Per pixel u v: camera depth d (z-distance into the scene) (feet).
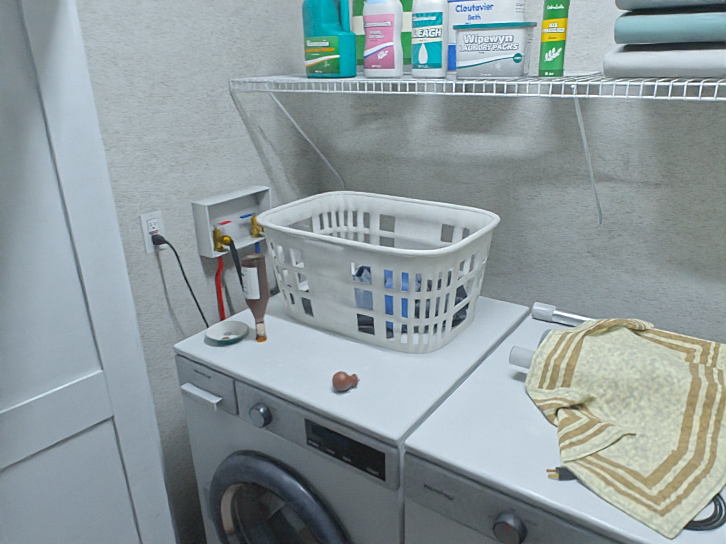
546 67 4.088
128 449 4.483
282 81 5.361
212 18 5.485
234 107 5.908
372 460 3.743
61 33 3.482
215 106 5.710
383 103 6.295
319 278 4.724
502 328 4.898
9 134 3.419
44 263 3.732
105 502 4.468
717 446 3.344
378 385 4.124
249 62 5.957
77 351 4.029
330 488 4.145
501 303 5.373
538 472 3.237
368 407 3.874
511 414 3.753
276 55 6.245
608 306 5.532
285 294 5.133
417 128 6.145
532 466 3.285
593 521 2.909
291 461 4.327
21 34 3.352
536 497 3.073
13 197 3.510
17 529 3.990
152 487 4.736
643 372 3.699
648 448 3.300
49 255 3.744
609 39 4.810
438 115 5.952
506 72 4.221
